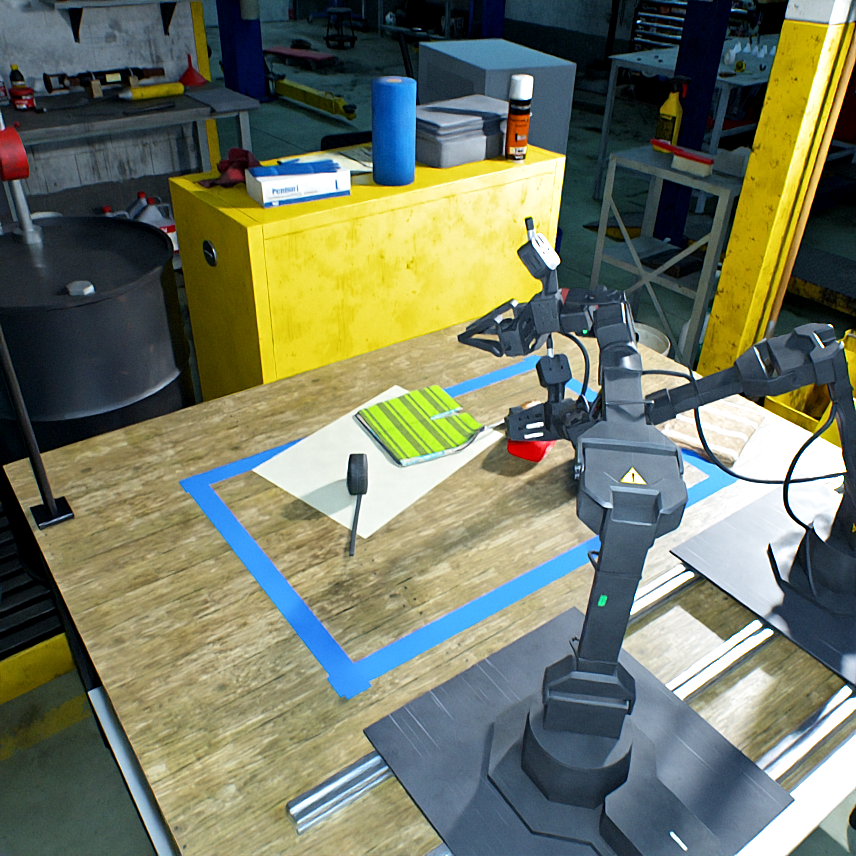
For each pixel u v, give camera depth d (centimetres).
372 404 173.6
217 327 227.0
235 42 753.3
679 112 306.5
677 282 309.8
